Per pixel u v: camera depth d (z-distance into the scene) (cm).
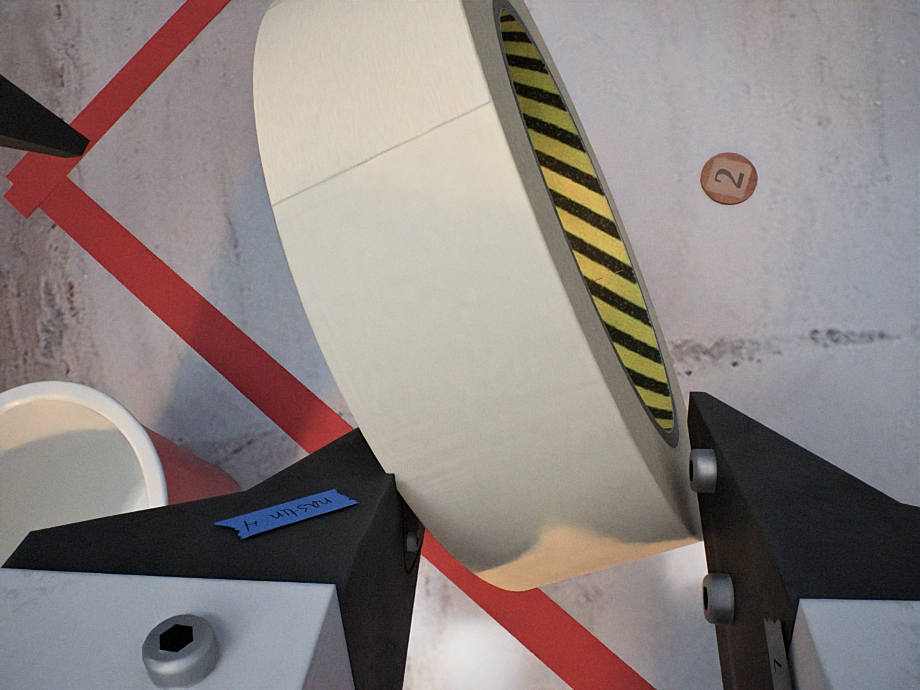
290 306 33.1
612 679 27.9
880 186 31.0
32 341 34.3
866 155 31.4
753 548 8.7
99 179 35.9
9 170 36.7
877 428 28.8
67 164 36.3
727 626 10.0
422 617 29.3
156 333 33.6
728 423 11.5
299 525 8.8
